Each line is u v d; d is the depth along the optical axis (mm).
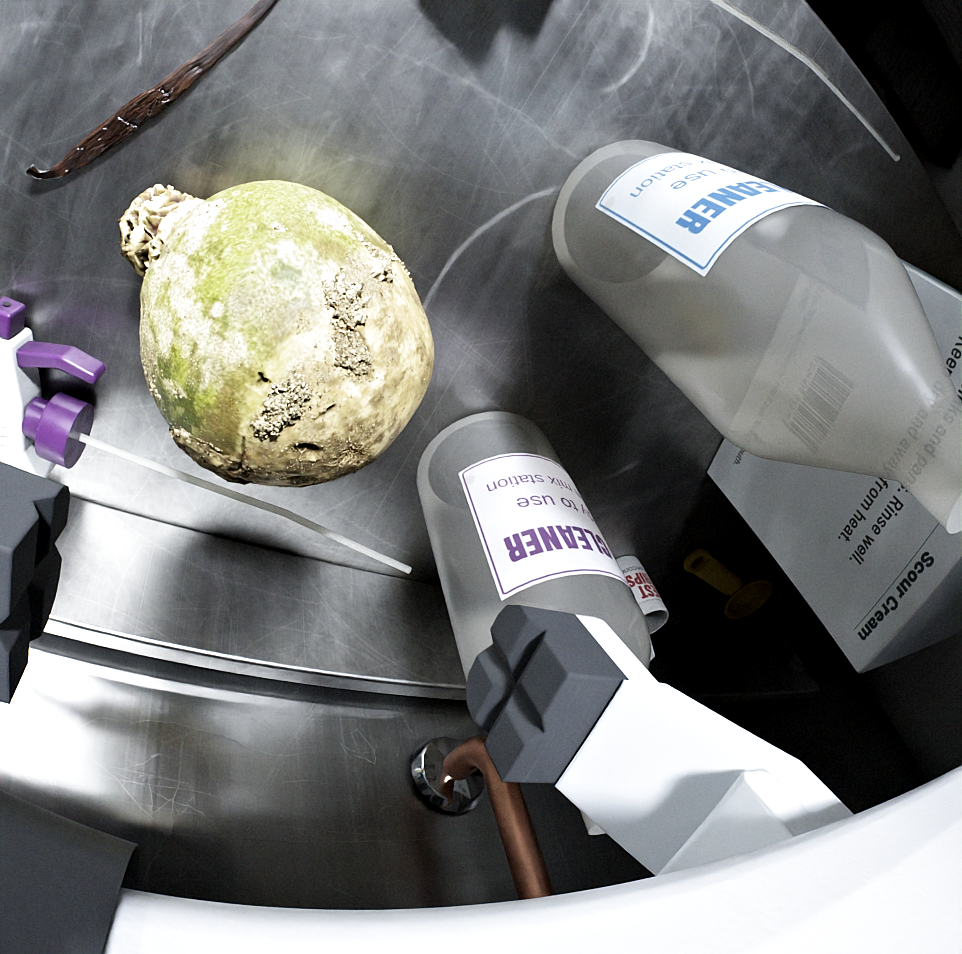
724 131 263
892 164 295
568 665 61
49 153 188
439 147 240
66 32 159
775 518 350
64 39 161
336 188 239
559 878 287
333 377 175
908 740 652
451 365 311
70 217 208
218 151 214
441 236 266
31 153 184
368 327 179
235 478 200
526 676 65
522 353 318
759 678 547
